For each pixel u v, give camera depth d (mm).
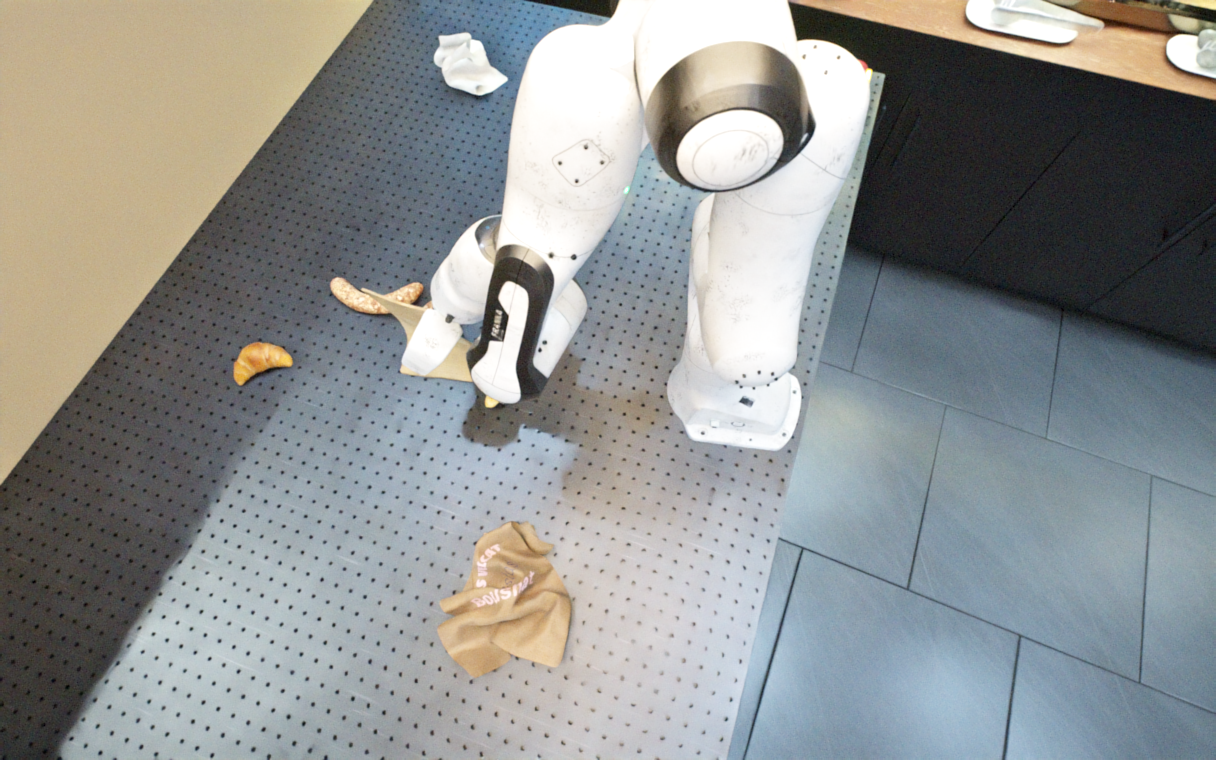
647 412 1003
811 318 1067
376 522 940
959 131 1545
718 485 948
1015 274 1882
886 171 1739
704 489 946
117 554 932
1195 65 1281
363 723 826
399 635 871
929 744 1512
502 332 605
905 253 1990
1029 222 1698
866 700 1556
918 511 1751
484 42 1394
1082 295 1850
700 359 811
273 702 840
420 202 1203
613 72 416
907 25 1369
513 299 562
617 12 438
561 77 411
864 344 1979
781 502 934
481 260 645
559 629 824
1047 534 1713
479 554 863
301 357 1065
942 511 1748
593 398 1016
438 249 1154
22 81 856
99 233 1016
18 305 933
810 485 1791
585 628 868
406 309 920
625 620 870
